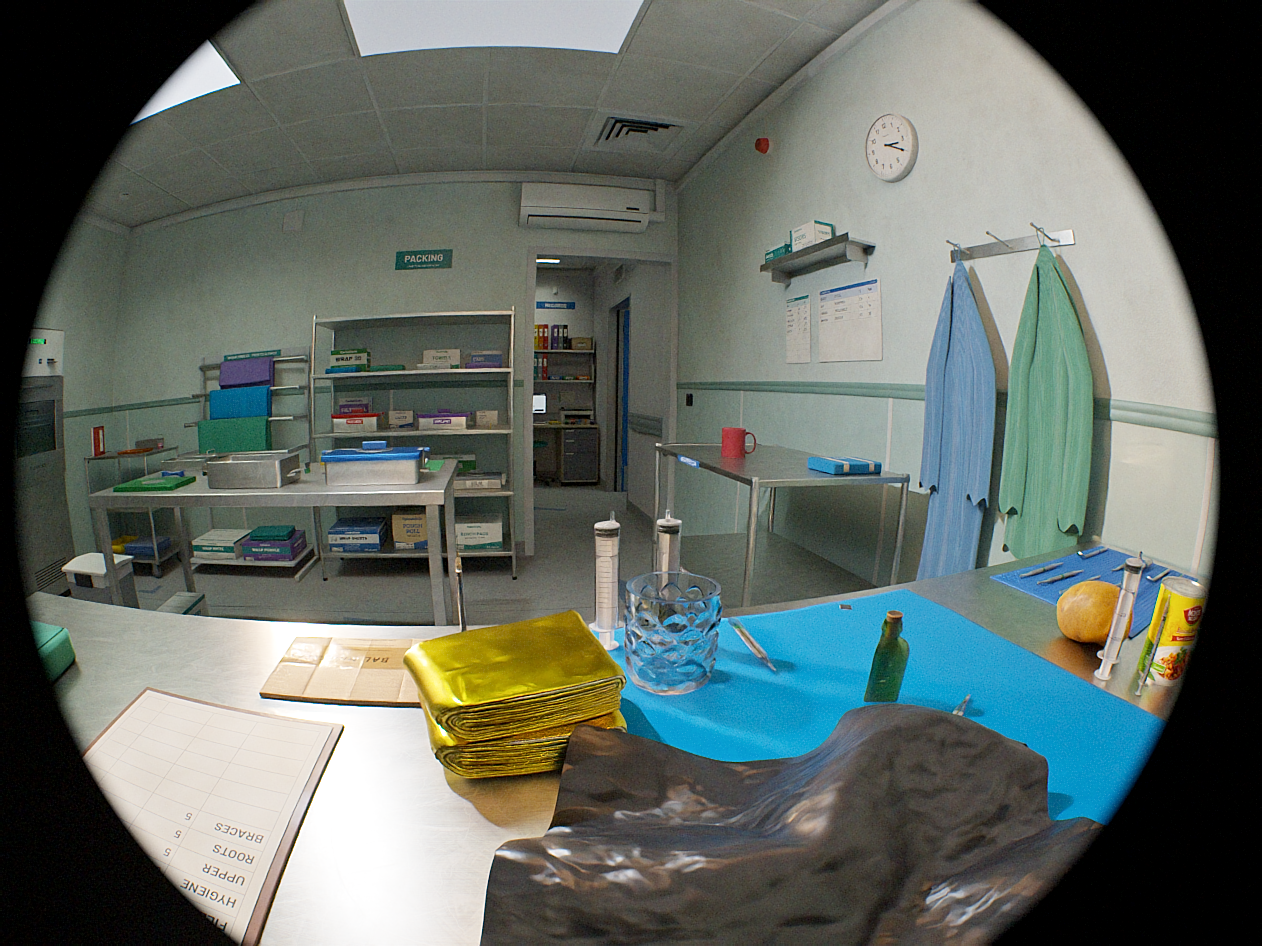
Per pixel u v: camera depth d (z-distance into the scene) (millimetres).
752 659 509
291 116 2015
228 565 3156
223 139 1994
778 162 2244
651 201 3642
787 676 470
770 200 2379
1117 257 719
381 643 506
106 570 1247
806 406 2252
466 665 359
